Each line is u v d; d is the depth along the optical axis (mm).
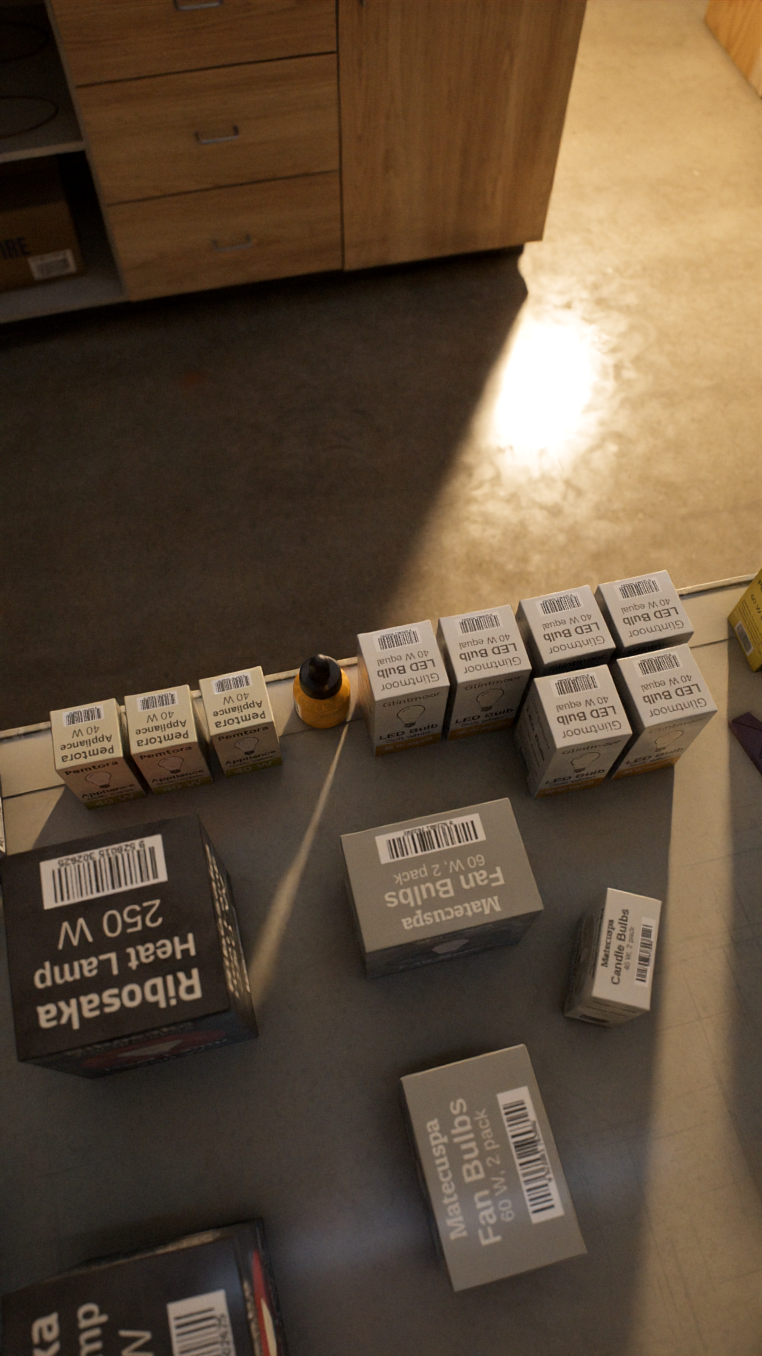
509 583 1910
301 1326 630
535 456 2060
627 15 2885
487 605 1885
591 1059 714
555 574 1922
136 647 1824
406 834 669
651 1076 710
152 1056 666
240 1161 677
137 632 1839
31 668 1798
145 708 734
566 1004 723
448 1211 563
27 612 1854
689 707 721
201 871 606
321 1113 693
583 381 2162
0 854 758
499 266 2328
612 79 2720
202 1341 490
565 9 1741
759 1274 650
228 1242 512
